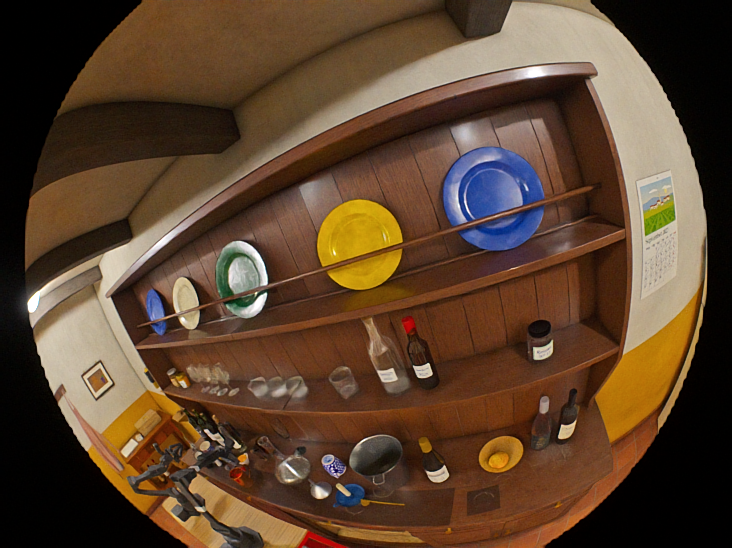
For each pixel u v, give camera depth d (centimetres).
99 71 16.6
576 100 39.5
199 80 48.8
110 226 97.3
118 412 142.2
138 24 14.4
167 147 53.9
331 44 59.9
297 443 117.1
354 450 83.6
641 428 62.1
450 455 83.5
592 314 63.0
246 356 105.3
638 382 64.2
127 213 104.0
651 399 61.6
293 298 87.7
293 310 76.8
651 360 59.5
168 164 87.1
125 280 87.1
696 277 38.1
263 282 82.8
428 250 71.5
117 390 155.4
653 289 54.2
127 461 96.7
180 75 41.7
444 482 71.2
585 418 63.6
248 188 55.3
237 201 62.3
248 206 80.0
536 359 59.5
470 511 53.0
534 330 59.7
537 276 65.4
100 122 28.2
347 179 71.0
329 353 91.5
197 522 51.4
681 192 37.5
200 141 63.1
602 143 37.2
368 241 72.4
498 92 40.2
